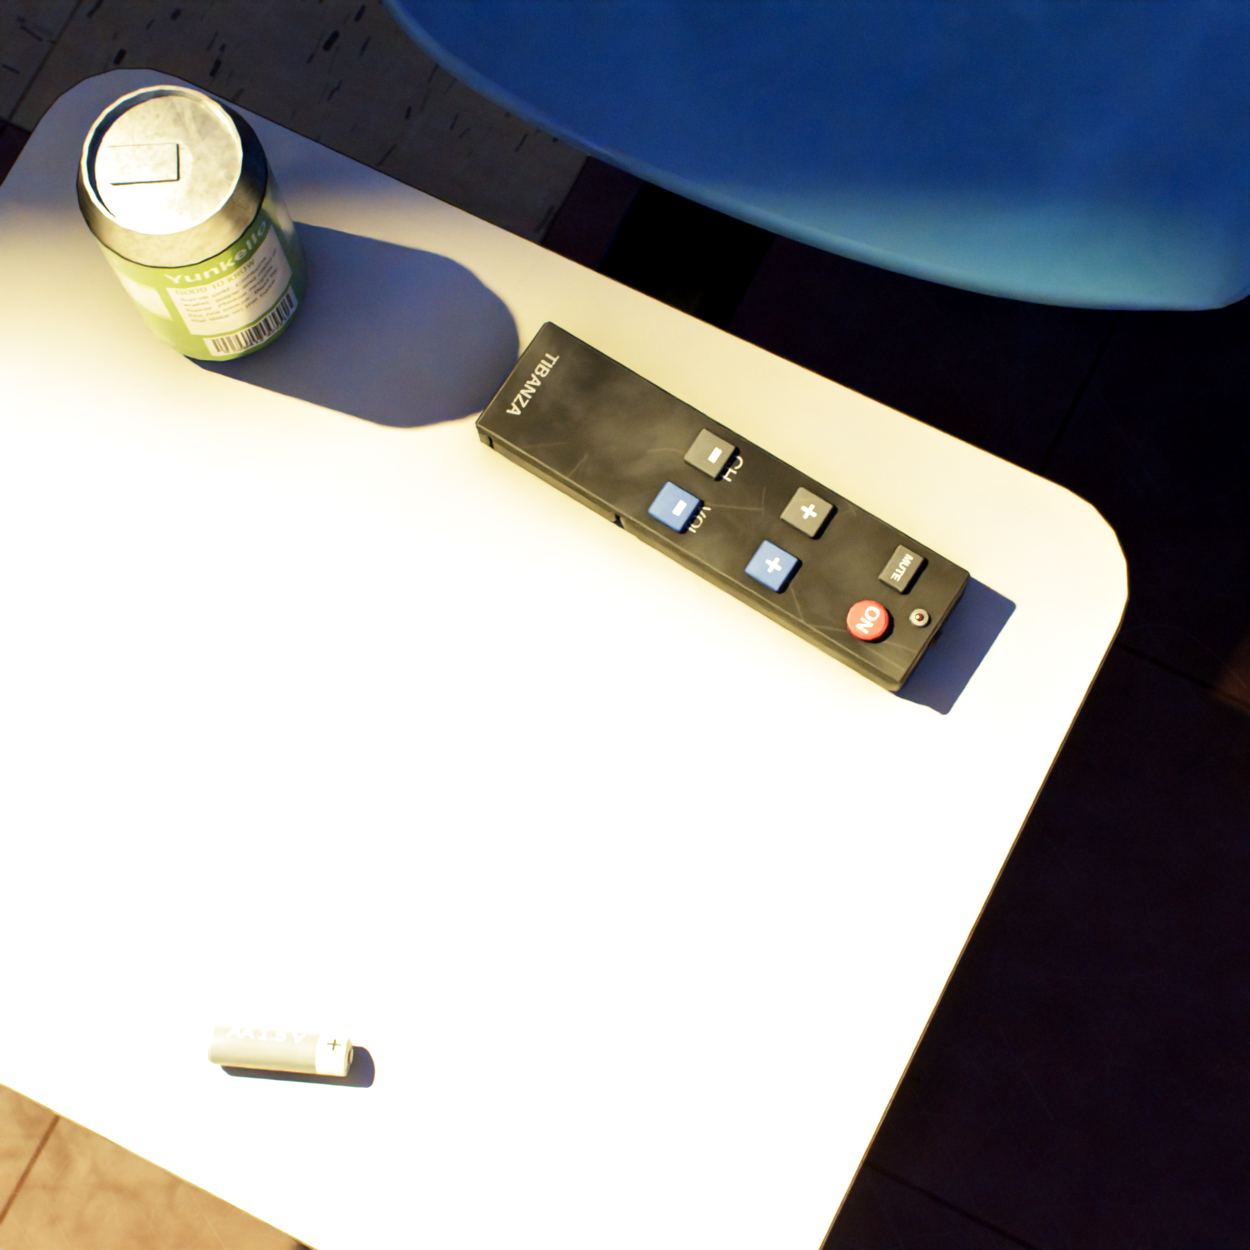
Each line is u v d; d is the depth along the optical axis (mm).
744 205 1069
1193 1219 1414
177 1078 997
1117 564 1032
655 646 1031
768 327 1543
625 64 1088
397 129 1582
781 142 1077
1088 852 1463
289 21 1601
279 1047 984
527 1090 991
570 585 1038
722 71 1090
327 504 1050
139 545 1048
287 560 1045
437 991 1001
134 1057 1000
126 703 1033
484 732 1025
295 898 1012
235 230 962
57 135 1092
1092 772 1473
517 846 1014
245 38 1600
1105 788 1471
